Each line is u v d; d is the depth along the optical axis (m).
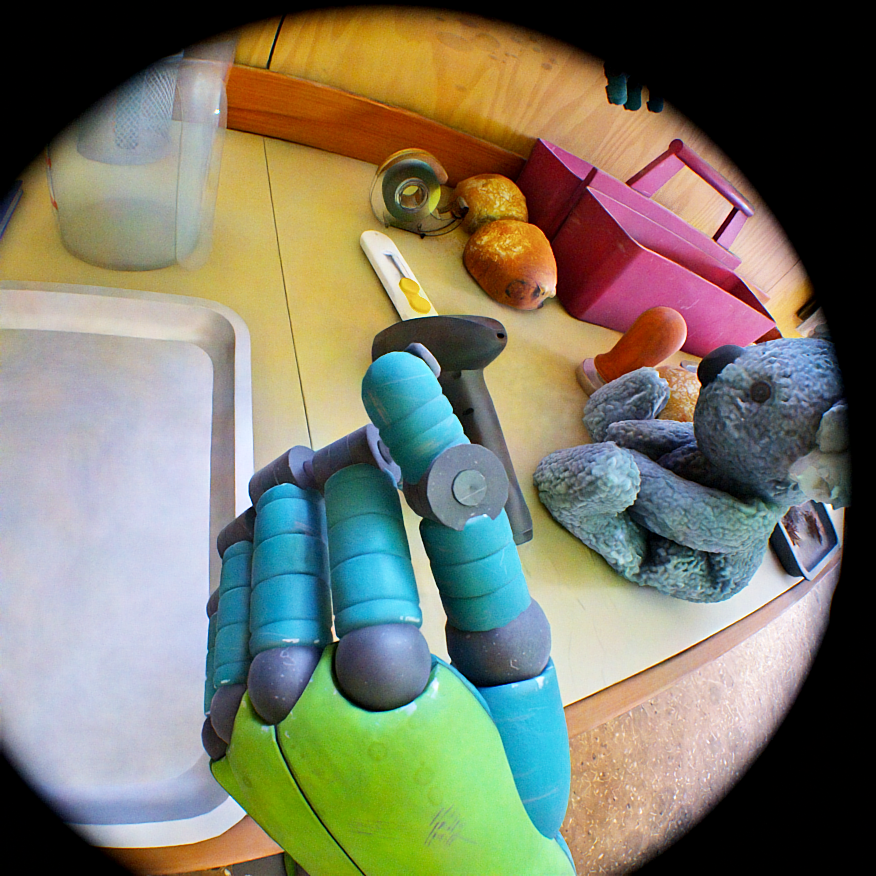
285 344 0.272
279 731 0.070
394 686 0.065
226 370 0.234
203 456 0.208
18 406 0.184
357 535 0.079
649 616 0.270
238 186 0.352
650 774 1.114
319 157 0.441
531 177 0.486
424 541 0.083
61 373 0.201
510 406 0.327
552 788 0.072
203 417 0.220
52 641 0.145
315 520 0.096
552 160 0.449
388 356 0.077
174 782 0.138
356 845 0.066
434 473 0.075
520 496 0.230
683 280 0.411
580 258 0.426
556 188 0.448
